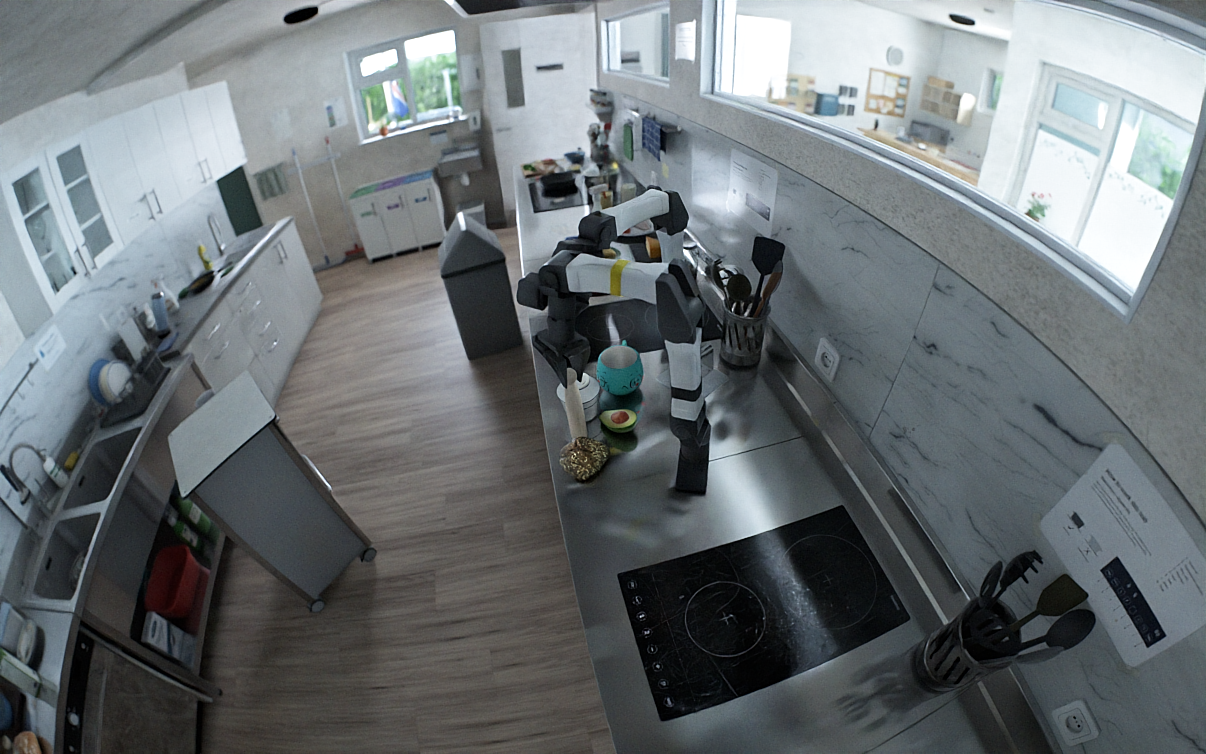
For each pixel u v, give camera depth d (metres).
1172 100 0.945
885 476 0.890
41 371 0.744
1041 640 0.461
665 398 1.206
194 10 0.858
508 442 2.223
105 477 1.075
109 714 0.486
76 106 0.649
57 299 0.718
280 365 2.472
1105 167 1.634
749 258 1.357
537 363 1.318
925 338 0.734
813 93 4.248
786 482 1.003
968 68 3.796
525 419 2.340
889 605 0.766
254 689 1.169
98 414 1.104
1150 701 0.277
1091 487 0.431
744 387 1.236
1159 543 0.317
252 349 2.145
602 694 0.674
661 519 0.939
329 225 3.756
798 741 0.601
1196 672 0.216
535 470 2.097
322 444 2.186
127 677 0.657
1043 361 0.496
